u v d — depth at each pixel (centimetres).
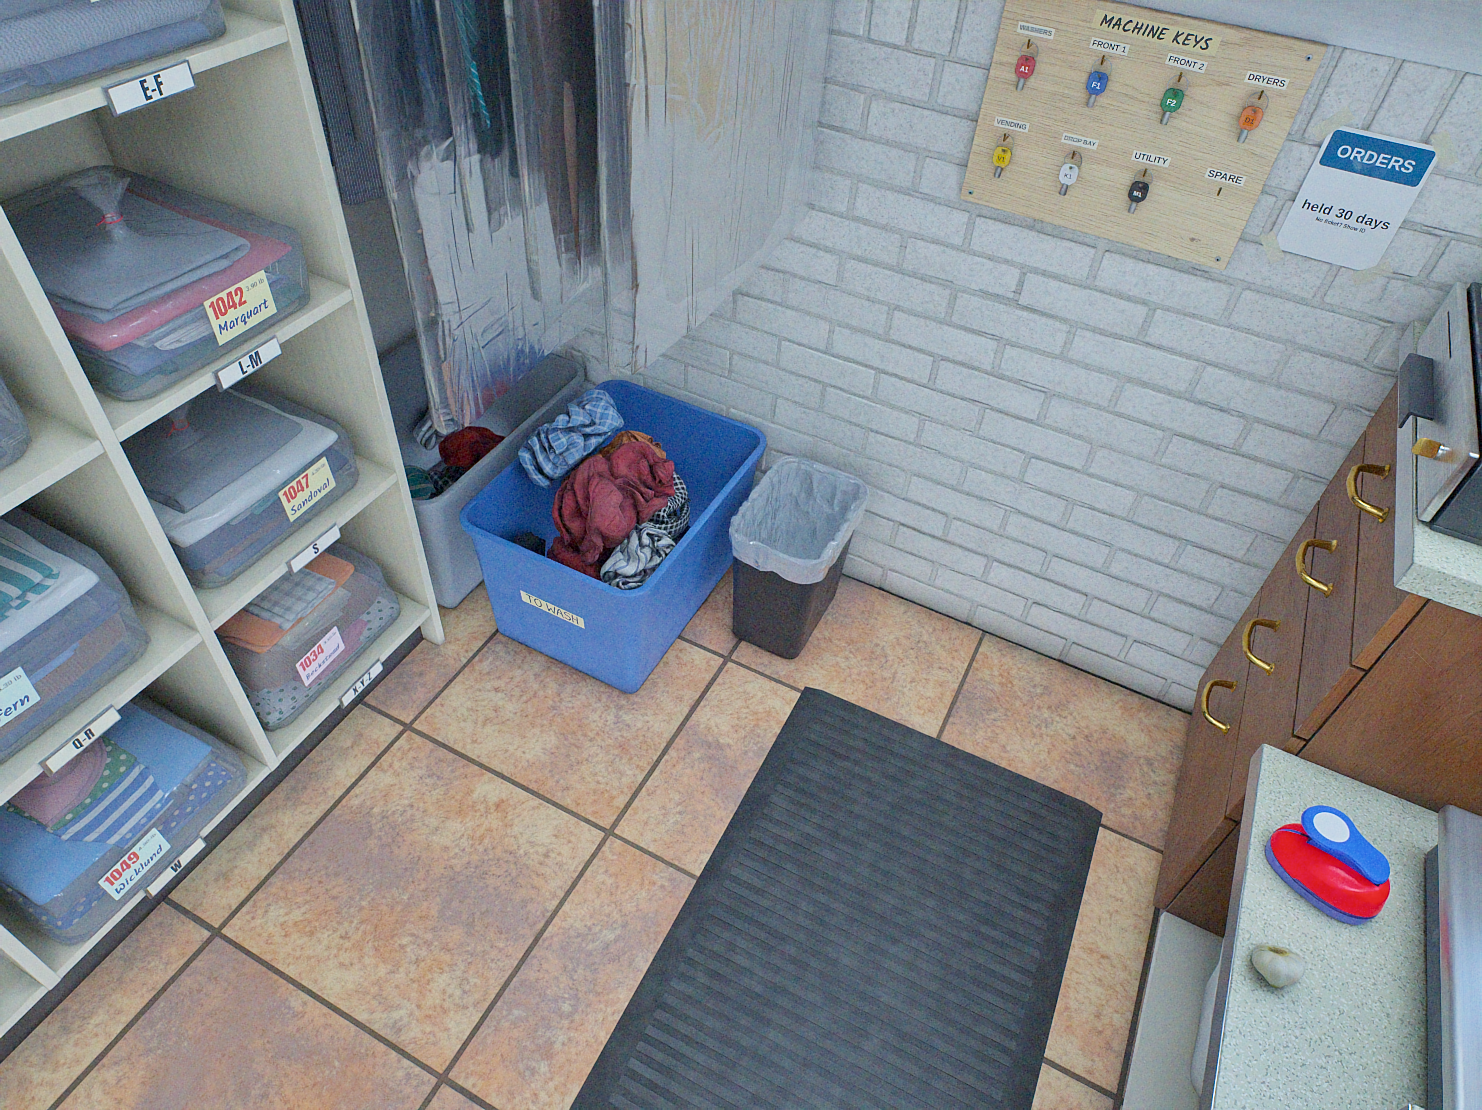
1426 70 115.5
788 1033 145.7
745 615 193.8
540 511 198.4
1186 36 123.0
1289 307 138.9
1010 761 183.9
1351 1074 94.4
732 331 188.5
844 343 177.9
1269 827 113.3
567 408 182.2
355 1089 137.7
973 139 143.2
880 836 169.7
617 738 182.0
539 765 176.8
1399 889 108.8
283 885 158.0
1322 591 128.2
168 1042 140.5
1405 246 127.6
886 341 174.1
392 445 158.2
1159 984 143.8
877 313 171.1
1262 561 166.3
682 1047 143.3
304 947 151.2
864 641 202.7
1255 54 120.9
